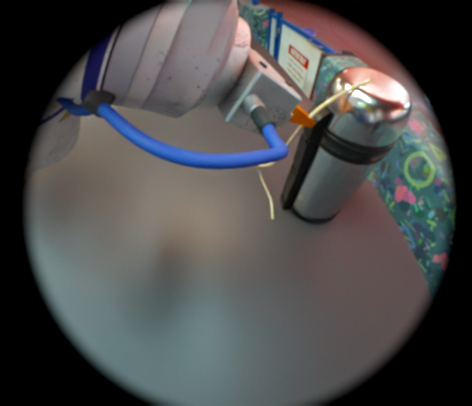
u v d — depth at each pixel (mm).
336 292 344
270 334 313
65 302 334
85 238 407
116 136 586
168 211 440
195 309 335
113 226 422
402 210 686
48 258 381
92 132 606
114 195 467
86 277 363
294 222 420
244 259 381
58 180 501
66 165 530
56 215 440
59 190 481
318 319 322
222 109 125
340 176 278
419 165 575
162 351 299
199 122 605
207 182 480
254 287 353
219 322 324
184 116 624
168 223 424
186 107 107
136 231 415
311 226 414
